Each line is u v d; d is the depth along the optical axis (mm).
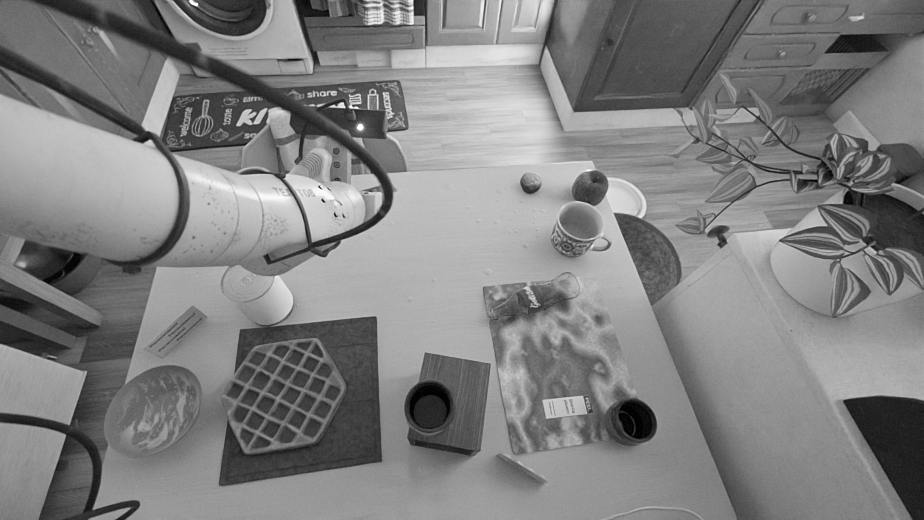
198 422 623
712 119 564
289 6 1869
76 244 197
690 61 1797
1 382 1026
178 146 1865
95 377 1341
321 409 628
